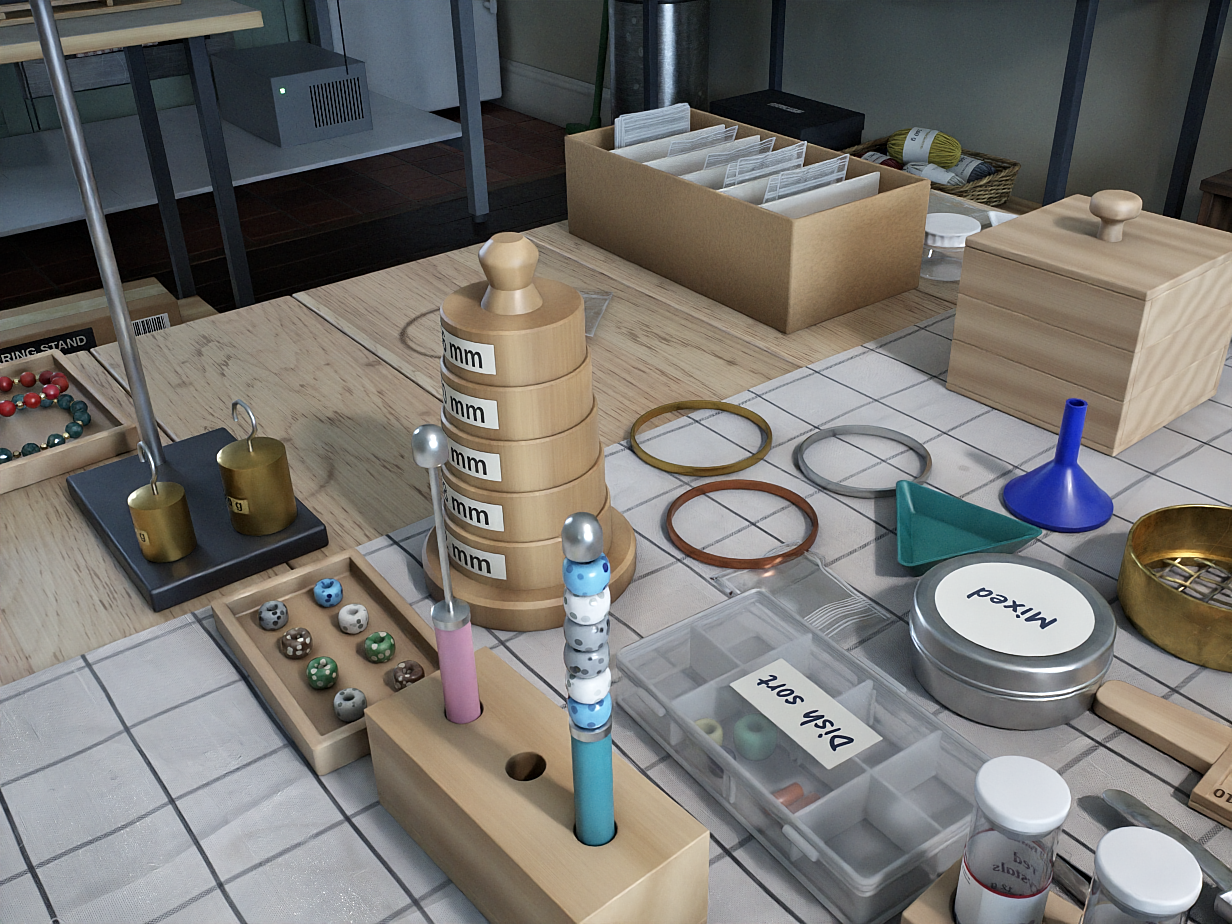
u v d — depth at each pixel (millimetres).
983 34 2598
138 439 624
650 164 810
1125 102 2393
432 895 375
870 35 2841
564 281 811
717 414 640
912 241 763
